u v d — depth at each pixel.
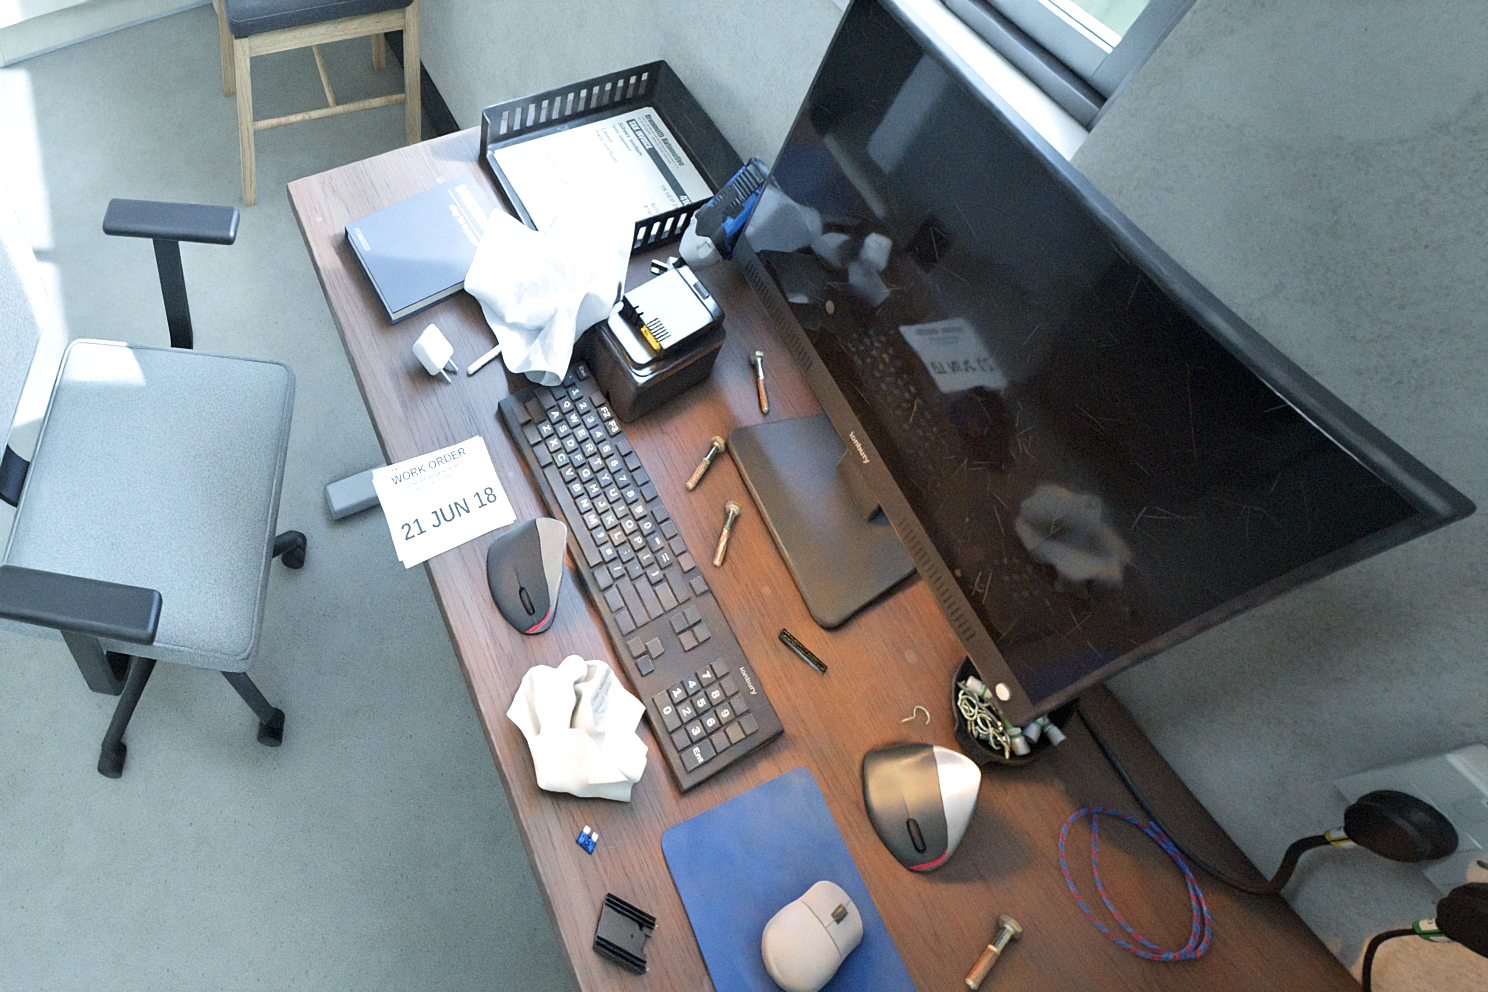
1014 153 0.680
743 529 0.986
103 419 1.452
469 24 2.102
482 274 1.170
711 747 0.848
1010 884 0.774
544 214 1.246
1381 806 0.642
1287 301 0.664
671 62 1.379
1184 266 0.721
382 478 1.053
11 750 1.657
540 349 1.062
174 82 2.644
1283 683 0.721
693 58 1.322
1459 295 0.588
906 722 0.858
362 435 1.969
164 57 2.713
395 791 1.579
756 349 1.114
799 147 0.920
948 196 0.746
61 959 1.463
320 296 2.179
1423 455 0.619
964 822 0.757
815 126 0.892
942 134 0.743
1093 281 0.635
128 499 1.371
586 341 1.094
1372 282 0.622
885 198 0.816
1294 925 0.746
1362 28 0.601
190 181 2.416
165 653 1.264
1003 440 0.725
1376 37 0.596
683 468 1.033
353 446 1.956
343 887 1.501
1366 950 0.674
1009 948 0.747
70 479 1.401
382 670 1.697
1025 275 0.686
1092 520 0.659
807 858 0.799
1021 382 0.702
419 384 1.119
